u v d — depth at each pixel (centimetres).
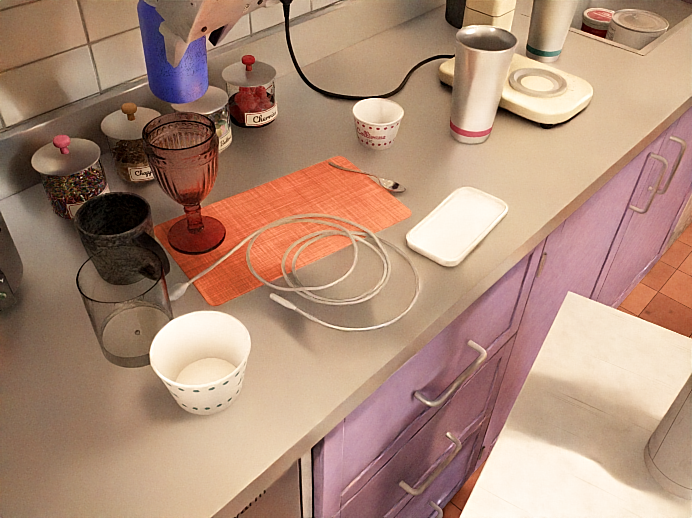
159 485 62.9
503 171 103.6
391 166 103.8
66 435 66.6
